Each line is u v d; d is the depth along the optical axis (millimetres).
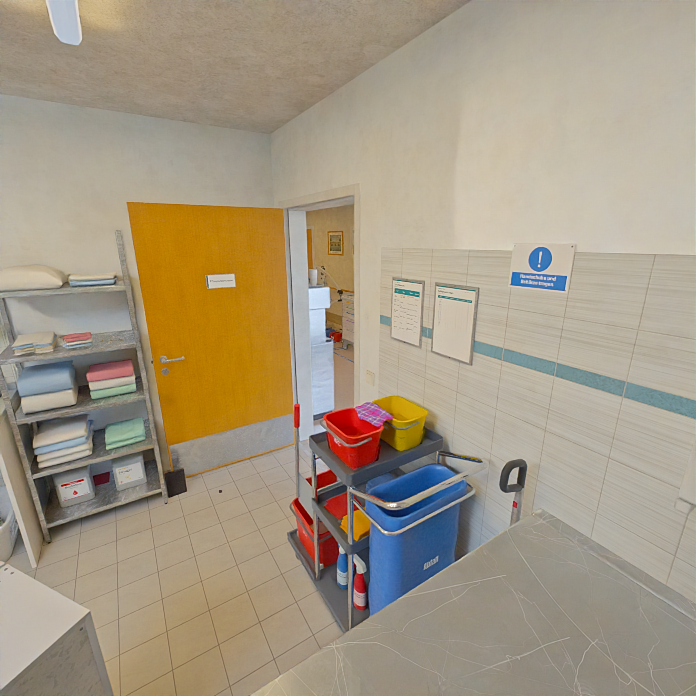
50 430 2339
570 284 1128
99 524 2477
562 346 1179
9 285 1963
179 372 2717
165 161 2537
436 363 1679
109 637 1771
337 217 7049
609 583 219
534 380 1280
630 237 987
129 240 2536
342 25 1411
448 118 1423
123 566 2157
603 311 1063
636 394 1025
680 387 940
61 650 955
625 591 214
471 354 1490
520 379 1326
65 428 2345
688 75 844
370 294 2048
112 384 2375
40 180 2224
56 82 1907
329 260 7568
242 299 2836
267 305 2955
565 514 1260
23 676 878
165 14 1338
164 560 2196
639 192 955
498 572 227
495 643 187
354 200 2031
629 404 1044
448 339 1583
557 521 267
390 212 1797
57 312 2421
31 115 2137
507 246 1296
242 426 3095
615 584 218
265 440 3244
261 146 2844
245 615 1872
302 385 3358
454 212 1469
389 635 191
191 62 1699
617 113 968
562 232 1132
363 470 1417
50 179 2247
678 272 908
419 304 1702
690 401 927
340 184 2131
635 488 1064
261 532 2404
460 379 1570
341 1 1269
